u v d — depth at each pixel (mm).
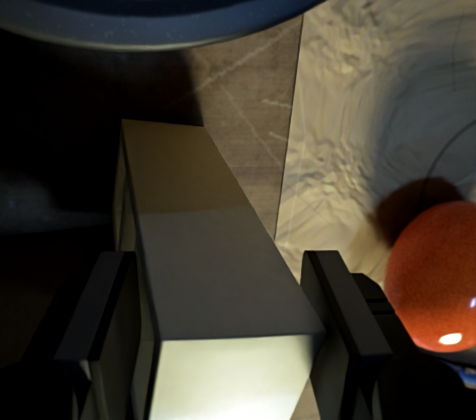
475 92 184
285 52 155
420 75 173
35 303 131
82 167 156
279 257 96
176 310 76
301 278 102
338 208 194
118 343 78
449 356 281
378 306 85
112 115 150
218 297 81
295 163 177
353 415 68
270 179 179
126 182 124
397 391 57
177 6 60
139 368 103
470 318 166
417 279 173
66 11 56
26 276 141
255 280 88
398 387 58
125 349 84
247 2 62
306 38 154
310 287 93
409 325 179
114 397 73
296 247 198
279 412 87
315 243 200
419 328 176
